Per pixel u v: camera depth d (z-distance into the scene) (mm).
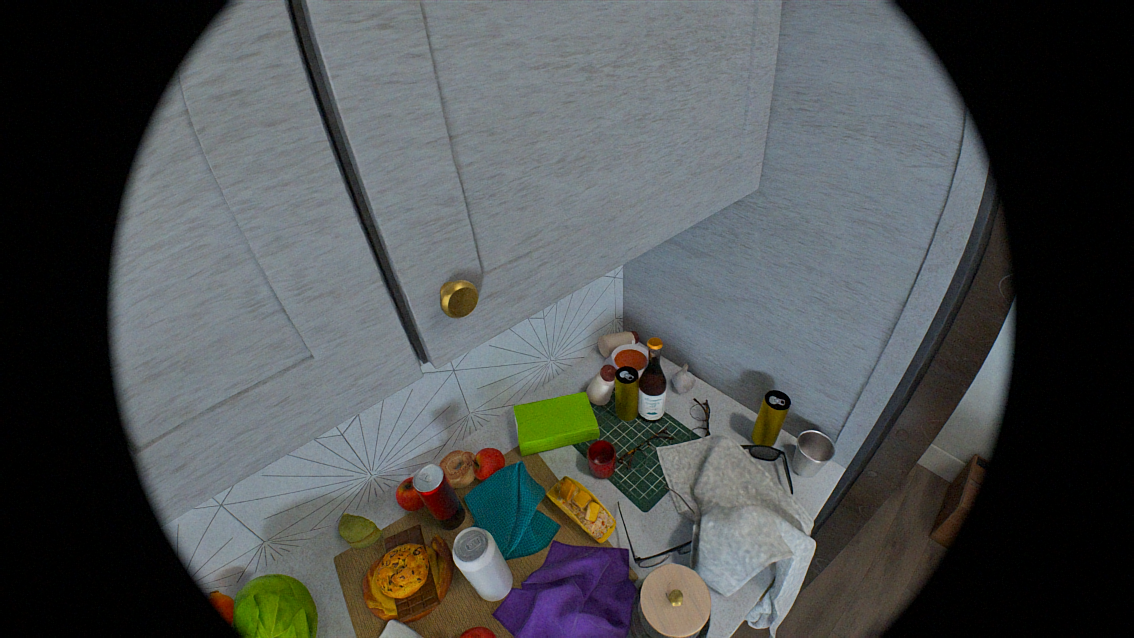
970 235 467
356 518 715
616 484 792
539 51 313
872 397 647
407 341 341
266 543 678
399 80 251
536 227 389
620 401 873
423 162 286
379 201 278
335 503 751
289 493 674
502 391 938
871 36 427
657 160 465
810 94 526
